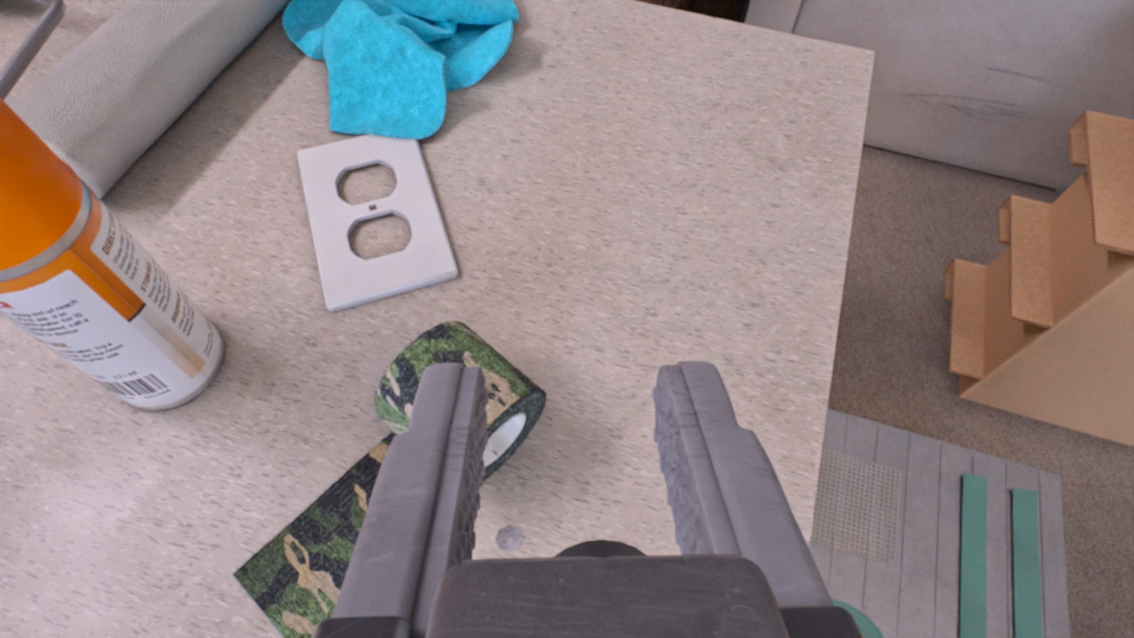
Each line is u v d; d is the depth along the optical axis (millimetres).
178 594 289
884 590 684
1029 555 701
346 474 315
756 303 367
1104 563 1184
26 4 477
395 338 352
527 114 435
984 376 1258
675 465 110
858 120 437
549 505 311
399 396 284
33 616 284
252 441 323
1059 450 1284
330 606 287
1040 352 1148
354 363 345
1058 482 743
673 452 112
